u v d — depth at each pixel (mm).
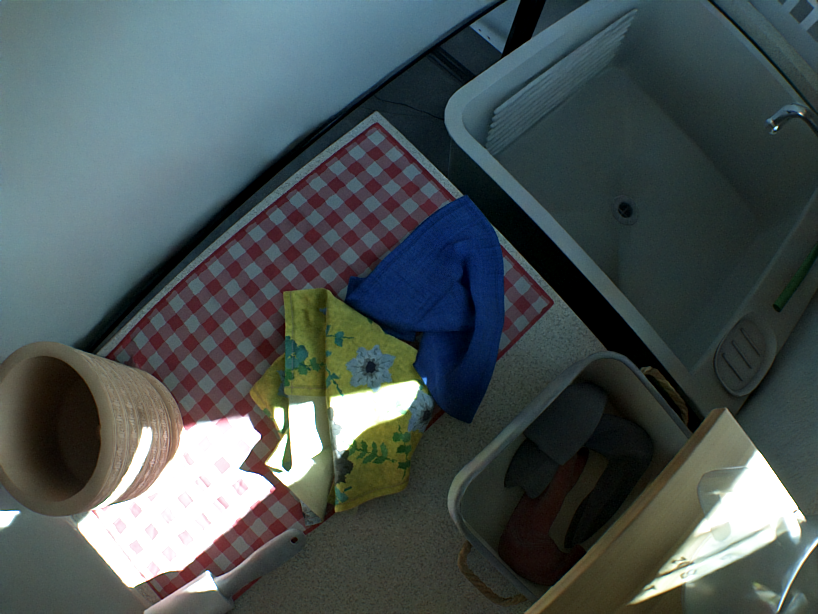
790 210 1035
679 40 998
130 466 496
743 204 1157
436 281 695
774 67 867
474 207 733
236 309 693
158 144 550
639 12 1003
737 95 975
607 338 890
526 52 822
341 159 735
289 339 670
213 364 679
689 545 315
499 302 710
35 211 458
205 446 661
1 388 458
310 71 670
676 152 1166
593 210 1125
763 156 1023
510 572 546
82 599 601
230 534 643
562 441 637
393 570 649
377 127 746
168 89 493
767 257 995
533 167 1134
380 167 736
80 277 607
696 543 315
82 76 386
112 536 631
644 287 1103
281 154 793
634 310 757
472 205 733
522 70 845
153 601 620
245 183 777
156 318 685
